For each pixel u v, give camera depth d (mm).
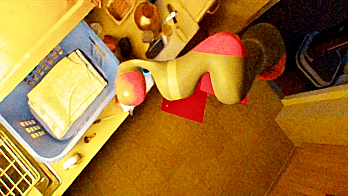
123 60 1289
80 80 1180
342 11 2800
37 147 976
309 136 2182
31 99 1096
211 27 2265
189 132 2263
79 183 2020
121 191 2081
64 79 1169
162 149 2194
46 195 1140
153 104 2223
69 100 1158
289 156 2437
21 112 1082
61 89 1161
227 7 1918
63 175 1166
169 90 810
